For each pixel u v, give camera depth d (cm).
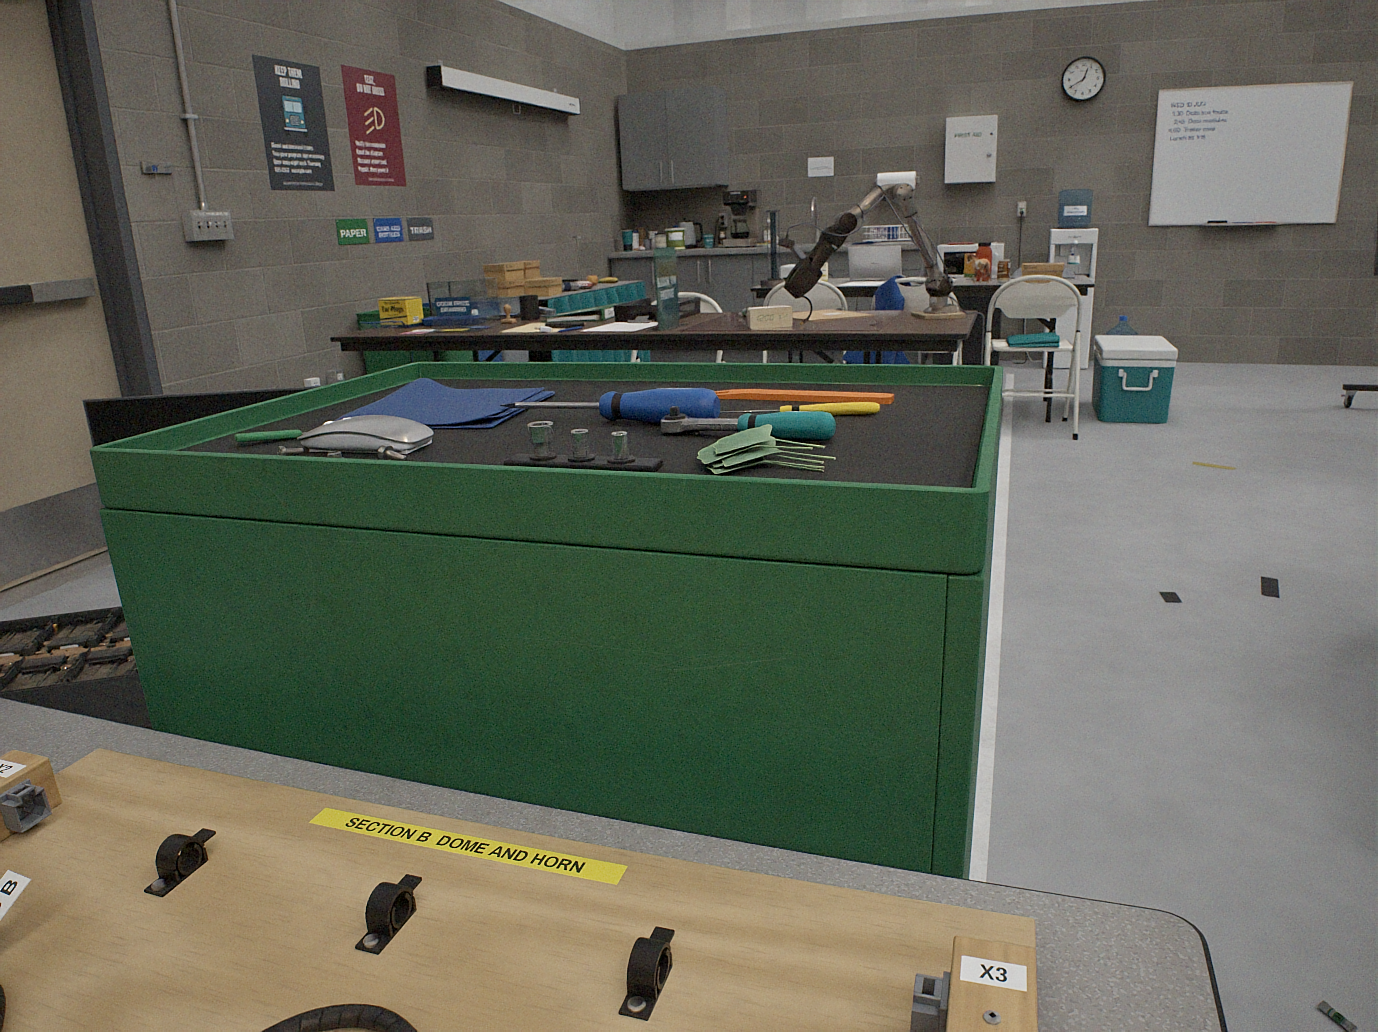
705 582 57.2
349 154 447.6
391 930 45.4
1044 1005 42.7
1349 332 637.4
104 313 345.5
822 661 56.2
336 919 46.9
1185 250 657.1
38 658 226.5
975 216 697.3
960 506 50.6
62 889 49.5
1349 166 607.7
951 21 662.0
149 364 349.6
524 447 73.7
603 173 722.6
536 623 62.4
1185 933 46.4
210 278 374.1
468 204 548.9
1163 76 628.7
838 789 58.6
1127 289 677.7
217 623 72.8
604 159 722.6
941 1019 36.6
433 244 518.7
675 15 737.5
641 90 750.5
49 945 45.4
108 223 333.8
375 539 64.8
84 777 60.4
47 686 209.7
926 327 307.1
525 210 612.8
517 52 588.5
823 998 40.9
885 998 40.7
